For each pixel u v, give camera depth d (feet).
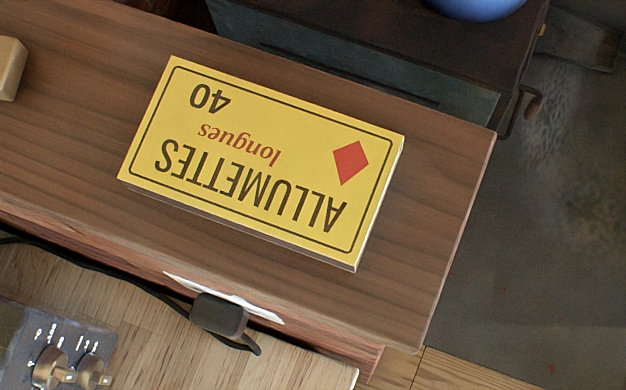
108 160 1.417
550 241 5.834
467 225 5.877
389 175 1.324
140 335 2.828
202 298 2.090
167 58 1.451
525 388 5.648
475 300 5.769
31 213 1.864
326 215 1.311
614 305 5.728
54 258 2.893
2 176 1.418
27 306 2.014
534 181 5.925
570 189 5.904
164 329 2.830
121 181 1.355
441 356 5.712
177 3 6.221
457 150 1.400
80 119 1.434
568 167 5.937
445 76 3.735
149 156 1.340
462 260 5.828
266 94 1.355
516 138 5.993
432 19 3.608
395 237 1.373
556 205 5.884
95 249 2.262
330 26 3.617
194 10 6.280
